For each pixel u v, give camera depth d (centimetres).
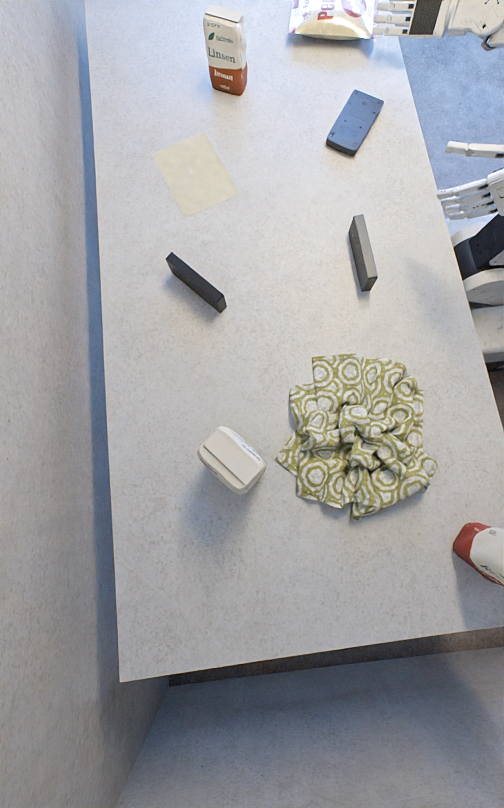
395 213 88.9
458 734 97.1
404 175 91.2
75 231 99.3
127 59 99.8
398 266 86.0
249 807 83.2
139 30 101.7
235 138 94.1
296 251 87.1
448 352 81.4
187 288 85.4
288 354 81.8
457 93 188.0
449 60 192.3
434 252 86.6
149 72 98.8
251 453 61.1
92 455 94.7
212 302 81.0
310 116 95.2
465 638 136.2
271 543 73.5
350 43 100.0
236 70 90.7
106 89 97.8
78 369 92.4
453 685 116.6
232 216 89.3
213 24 83.6
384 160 92.1
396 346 81.9
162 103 96.7
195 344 82.5
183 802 86.5
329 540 73.5
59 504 77.1
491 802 78.7
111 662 92.3
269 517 74.6
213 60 90.1
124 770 93.8
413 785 84.1
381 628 70.1
